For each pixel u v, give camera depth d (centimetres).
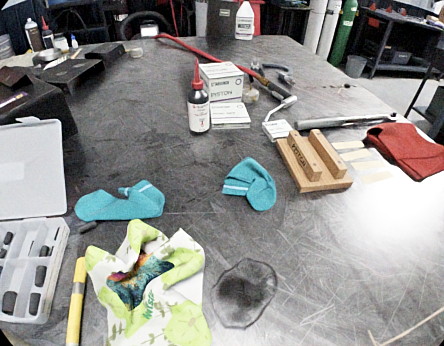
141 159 52.9
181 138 59.2
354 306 31.8
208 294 32.8
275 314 31.1
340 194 47.5
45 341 25.9
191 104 54.9
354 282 34.4
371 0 315.5
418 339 27.6
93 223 39.0
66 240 36.9
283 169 52.3
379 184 50.0
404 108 274.1
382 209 44.9
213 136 60.3
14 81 49.6
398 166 54.7
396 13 319.6
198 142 58.2
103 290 27.6
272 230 40.9
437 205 45.9
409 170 52.7
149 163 52.0
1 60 97.2
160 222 41.2
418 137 61.1
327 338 28.8
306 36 318.7
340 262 36.8
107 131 60.3
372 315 30.8
